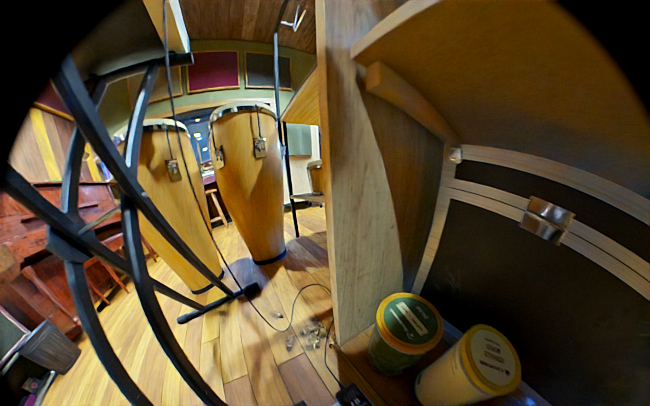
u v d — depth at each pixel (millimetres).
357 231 186
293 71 989
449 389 134
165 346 101
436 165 213
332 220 156
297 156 1400
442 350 307
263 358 314
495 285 150
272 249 668
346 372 294
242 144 319
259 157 378
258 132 327
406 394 237
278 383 266
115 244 376
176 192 267
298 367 303
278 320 418
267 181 459
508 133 78
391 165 157
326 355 331
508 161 76
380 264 259
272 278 595
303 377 283
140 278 87
